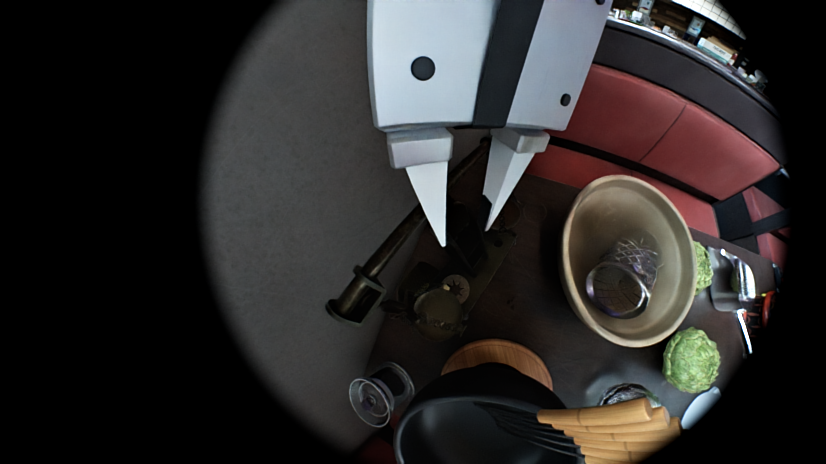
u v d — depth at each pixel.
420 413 0.114
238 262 0.050
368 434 0.180
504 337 0.250
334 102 0.119
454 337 0.255
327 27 0.071
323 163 0.130
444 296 0.176
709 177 0.432
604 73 0.399
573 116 0.599
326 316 0.147
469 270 0.180
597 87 0.449
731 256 0.194
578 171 0.734
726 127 0.257
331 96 0.113
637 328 0.156
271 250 0.083
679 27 1.865
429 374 0.217
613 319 0.186
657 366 0.162
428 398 0.096
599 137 0.626
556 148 0.815
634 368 0.175
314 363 0.111
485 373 0.133
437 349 0.244
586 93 0.488
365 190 0.200
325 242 0.149
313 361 0.111
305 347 0.105
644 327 0.153
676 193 0.614
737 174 0.317
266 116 0.061
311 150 0.113
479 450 0.093
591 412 0.053
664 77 0.310
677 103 0.330
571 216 0.220
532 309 0.271
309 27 0.058
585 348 0.219
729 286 0.148
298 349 0.095
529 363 0.211
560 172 0.739
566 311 0.261
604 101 0.479
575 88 0.060
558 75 0.051
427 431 0.102
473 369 0.143
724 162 0.336
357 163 0.176
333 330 0.156
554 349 0.228
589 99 0.503
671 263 0.196
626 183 0.248
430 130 0.053
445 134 0.053
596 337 0.226
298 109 0.086
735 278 0.140
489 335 0.254
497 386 0.111
